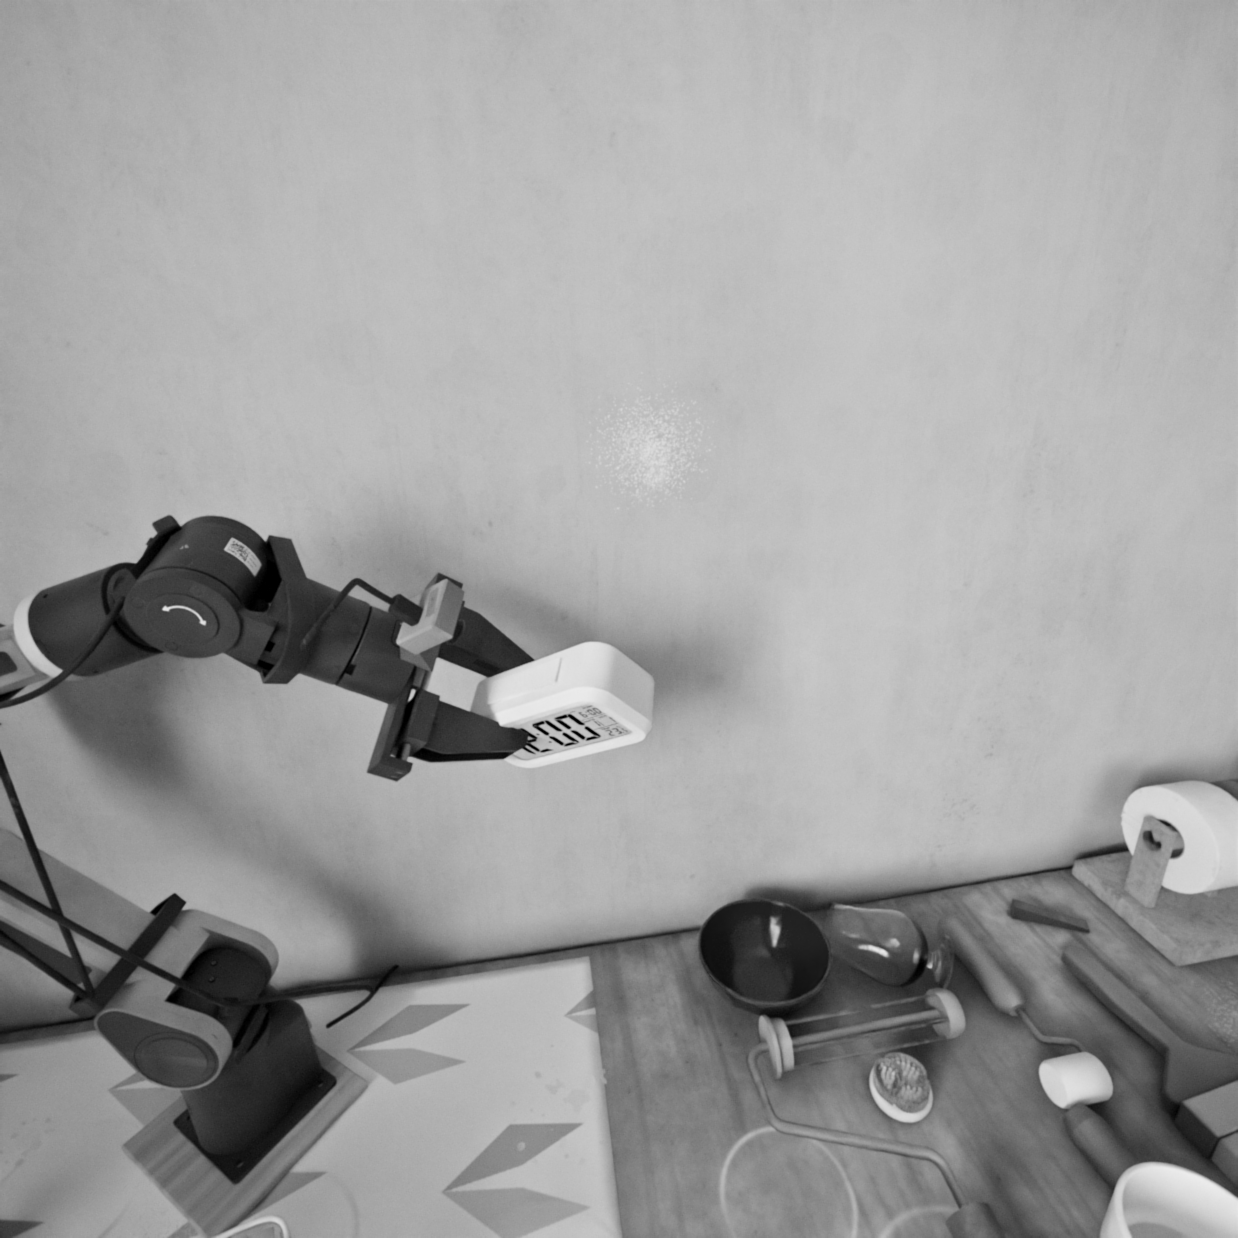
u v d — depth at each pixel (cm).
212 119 42.9
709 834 69.2
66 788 56.0
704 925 64.9
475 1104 54.4
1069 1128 49.9
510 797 63.7
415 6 42.8
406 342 49.3
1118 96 52.0
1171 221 56.1
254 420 49.2
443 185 46.4
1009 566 64.7
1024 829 77.0
